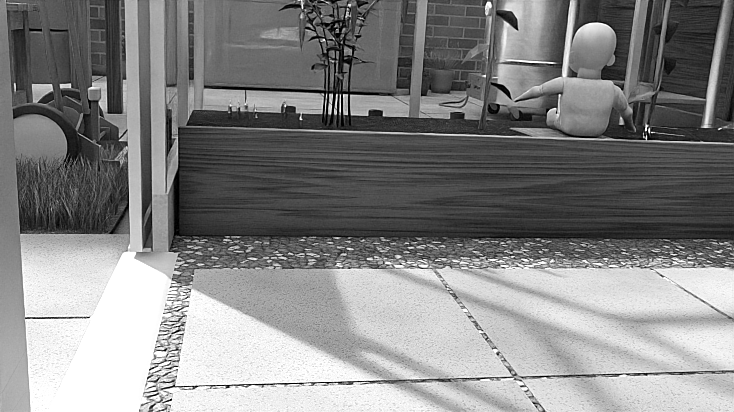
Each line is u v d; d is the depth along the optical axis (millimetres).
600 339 1143
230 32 4453
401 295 1279
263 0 4439
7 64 170
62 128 1884
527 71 3617
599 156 1663
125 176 1802
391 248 1547
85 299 1184
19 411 183
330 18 4530
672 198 1720
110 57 3180
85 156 1951
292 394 923
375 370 999
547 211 1675
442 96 4892
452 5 5213
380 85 4685
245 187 1546
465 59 1913
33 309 1134
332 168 1567
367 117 2043
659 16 3433
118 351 1005
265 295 1243
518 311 1237
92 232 1537
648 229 1730
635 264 1535
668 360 1082
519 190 1651
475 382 981
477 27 5281
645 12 2154
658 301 1322
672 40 3367
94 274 1296
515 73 3645
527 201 1661
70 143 1897
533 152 1634
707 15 3119
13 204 176
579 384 993
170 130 2558
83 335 1054
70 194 1644
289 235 1588
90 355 989
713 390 998
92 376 934
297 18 4498
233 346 1046
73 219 1554
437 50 5275
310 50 4558
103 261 1365
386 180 1594
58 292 1206
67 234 1512
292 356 1026
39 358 978
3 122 168
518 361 1051
